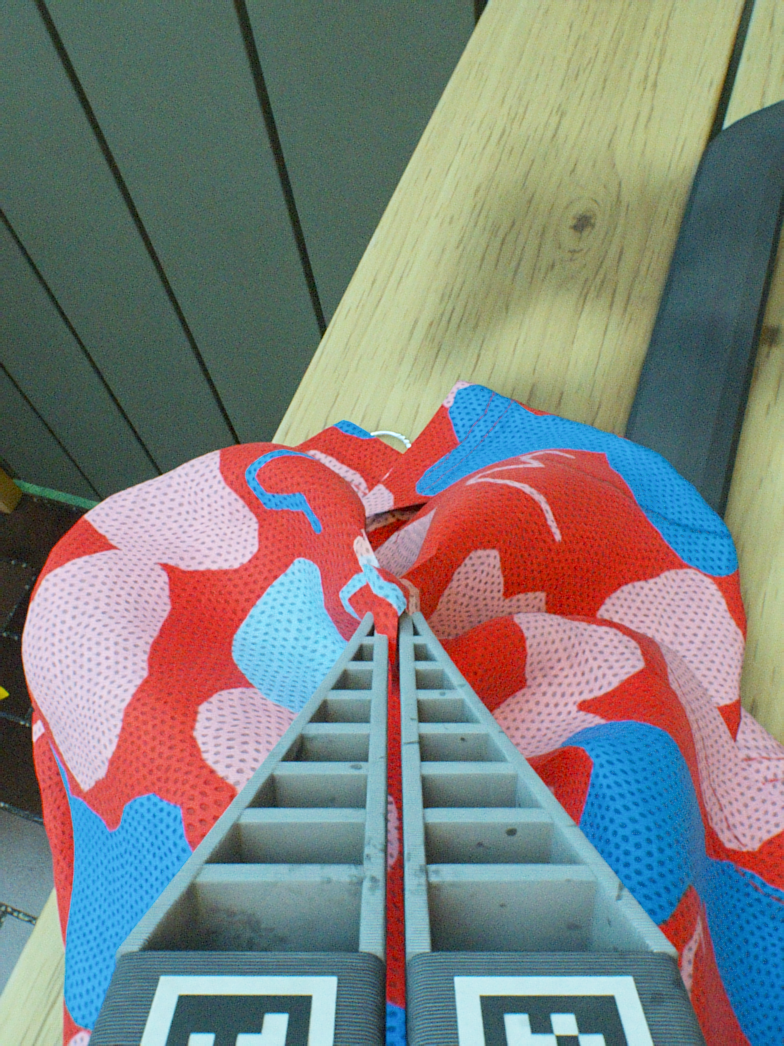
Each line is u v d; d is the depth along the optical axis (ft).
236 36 1.765
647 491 0.786
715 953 0.552
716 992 0.527
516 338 0.955
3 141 2.273
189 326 2.709
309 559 0.648
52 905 0.718
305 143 1.940
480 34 1.236
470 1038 0.238
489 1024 0.242
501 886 0.301
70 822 0.719
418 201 1.081
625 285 0.974
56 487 4.298
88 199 2.356
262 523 0.680
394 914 0.496
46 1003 0.682
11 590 4.208
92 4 1.816
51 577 0.660
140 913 0.548
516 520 0.637
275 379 2.799
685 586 0.742
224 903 0.304
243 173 2.081
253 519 0.685
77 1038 0.557
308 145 1.942
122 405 3.314
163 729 0.556
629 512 0.745
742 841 0.625
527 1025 0.242
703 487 0.810
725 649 0.717
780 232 0.967
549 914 0.305
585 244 1.012
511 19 1.245
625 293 0.968
